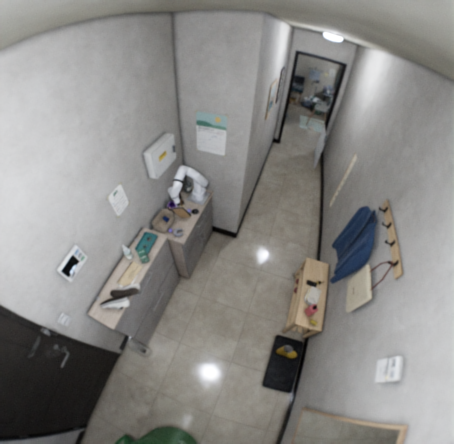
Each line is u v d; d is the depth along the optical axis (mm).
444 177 728
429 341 590
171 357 2049
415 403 479
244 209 3081
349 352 1229
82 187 1077
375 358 926
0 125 489
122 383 1824
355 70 2614
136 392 1785
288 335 2231
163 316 2321
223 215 2758
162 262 1908
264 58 1394
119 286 1520
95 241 1318
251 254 2873
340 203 2488
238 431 1601
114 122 1134
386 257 1194
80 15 422
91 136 1008
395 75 1271
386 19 266
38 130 683
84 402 1428
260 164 3453
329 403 1138
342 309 1605
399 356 743
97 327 1536
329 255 2394
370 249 1361
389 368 732
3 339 663
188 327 2262
